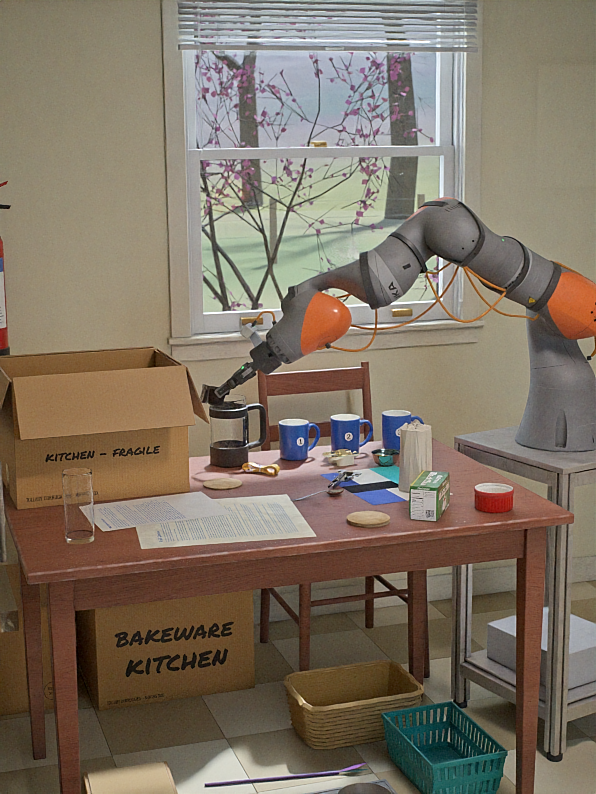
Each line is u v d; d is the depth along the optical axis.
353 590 4.334
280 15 3.858
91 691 3.731
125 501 2.995
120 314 3.937
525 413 3.385
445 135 4.221
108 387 2.932
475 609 4.359
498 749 3.367
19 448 2.918
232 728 3.505
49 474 2.951
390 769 3.269
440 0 4.132
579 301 3.205
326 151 4.071
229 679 3.727
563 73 4.235
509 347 4.359
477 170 4.189
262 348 3.125
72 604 2.592
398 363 4.246
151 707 3.639
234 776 3.241
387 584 4.011
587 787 3.164
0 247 3.658
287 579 2.739
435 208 3.102
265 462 3.339
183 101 3.861
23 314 3.848
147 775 3.158
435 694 3.702
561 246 4.349
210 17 3.816
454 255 3.047
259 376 3.935
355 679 3.590
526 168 4.258
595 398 3.338
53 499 2.964
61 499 2.971
